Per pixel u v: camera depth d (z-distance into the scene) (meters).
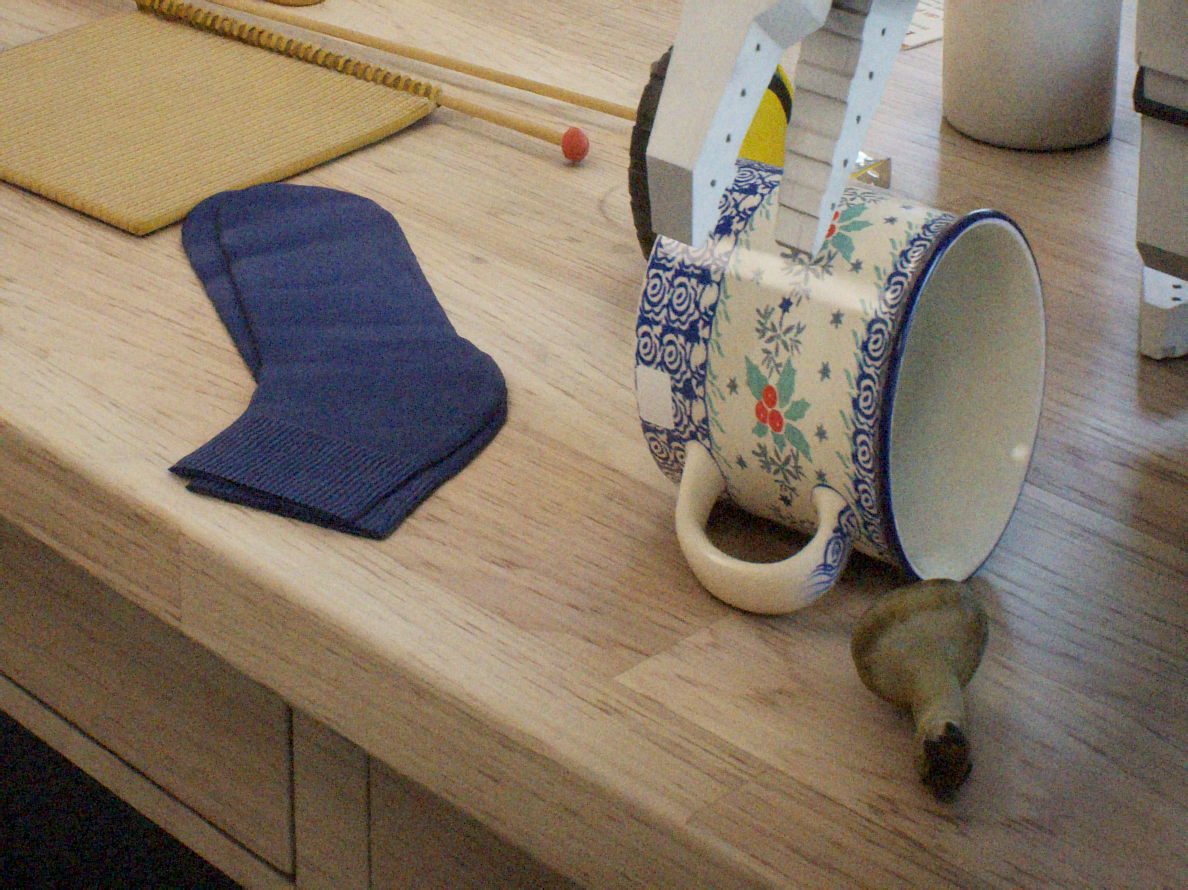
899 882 0.712
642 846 0.754
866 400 0.814
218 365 1.000
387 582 0.858
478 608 0.843
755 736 0.777
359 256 1.074
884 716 0.784
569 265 1.078
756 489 0.857
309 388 0.970
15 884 2.290
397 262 1.071
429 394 0.964
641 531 0.886
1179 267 0.974
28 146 1.186
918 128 1.209
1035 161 1.172
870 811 0.742
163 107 1.228
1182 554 0.864
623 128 1.212
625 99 1.245
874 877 0.714
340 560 0.871
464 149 1.191
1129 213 1.119
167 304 1.048
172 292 1.058
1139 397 0.966
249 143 1.187
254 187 1.136
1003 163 1.171
